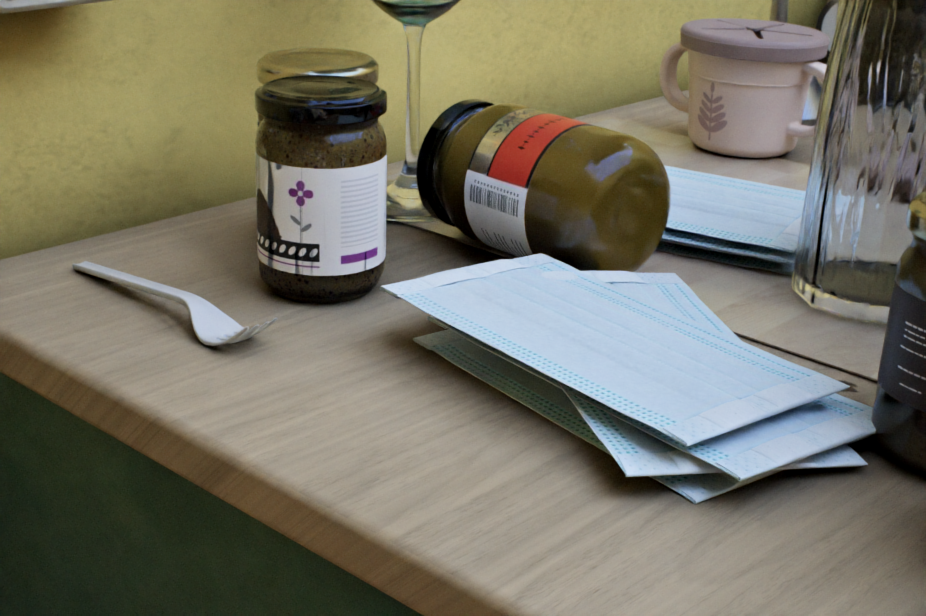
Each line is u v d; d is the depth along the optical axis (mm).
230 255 723
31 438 661
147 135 772
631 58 1078
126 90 755
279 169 637
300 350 612
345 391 575
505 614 438
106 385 575
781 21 1014
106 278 673
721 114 909
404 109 913
